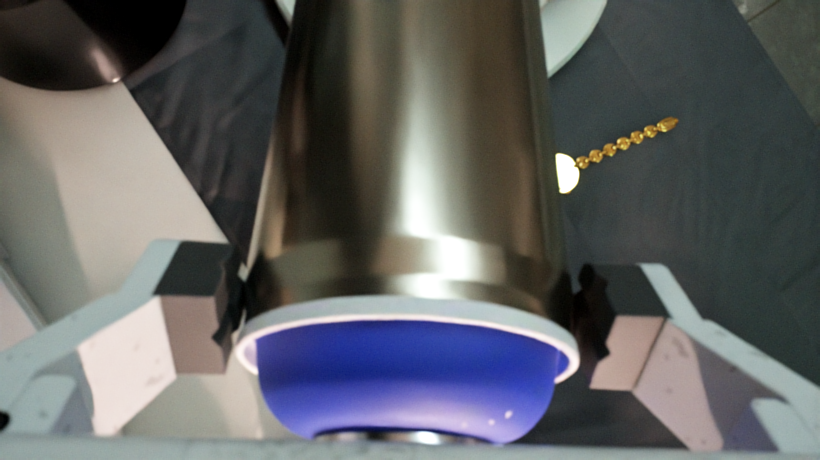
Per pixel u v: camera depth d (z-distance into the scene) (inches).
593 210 15.05
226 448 2.19
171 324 3.50
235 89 14.21
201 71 14.14
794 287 15.54
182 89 14.06
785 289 15.51
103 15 12.14
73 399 2.69
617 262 15.01
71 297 13.41
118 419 3.38
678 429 3.71
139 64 13.68
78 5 11.40
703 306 15.19
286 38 14.46
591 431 14.58
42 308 13.32
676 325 3.54
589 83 15.32
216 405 13.60
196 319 3.48
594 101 15.29
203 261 3.67
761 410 2.95
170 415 13.46
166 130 13.93
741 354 3.33
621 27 15.55
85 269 13.50
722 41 15.87
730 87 15.79
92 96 13.82
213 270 3.60
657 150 15.39
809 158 15.90
